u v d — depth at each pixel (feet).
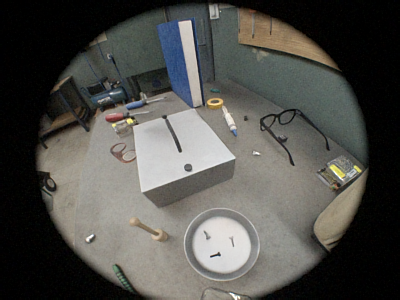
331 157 1.049
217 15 1.807
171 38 1.319
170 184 0.785
